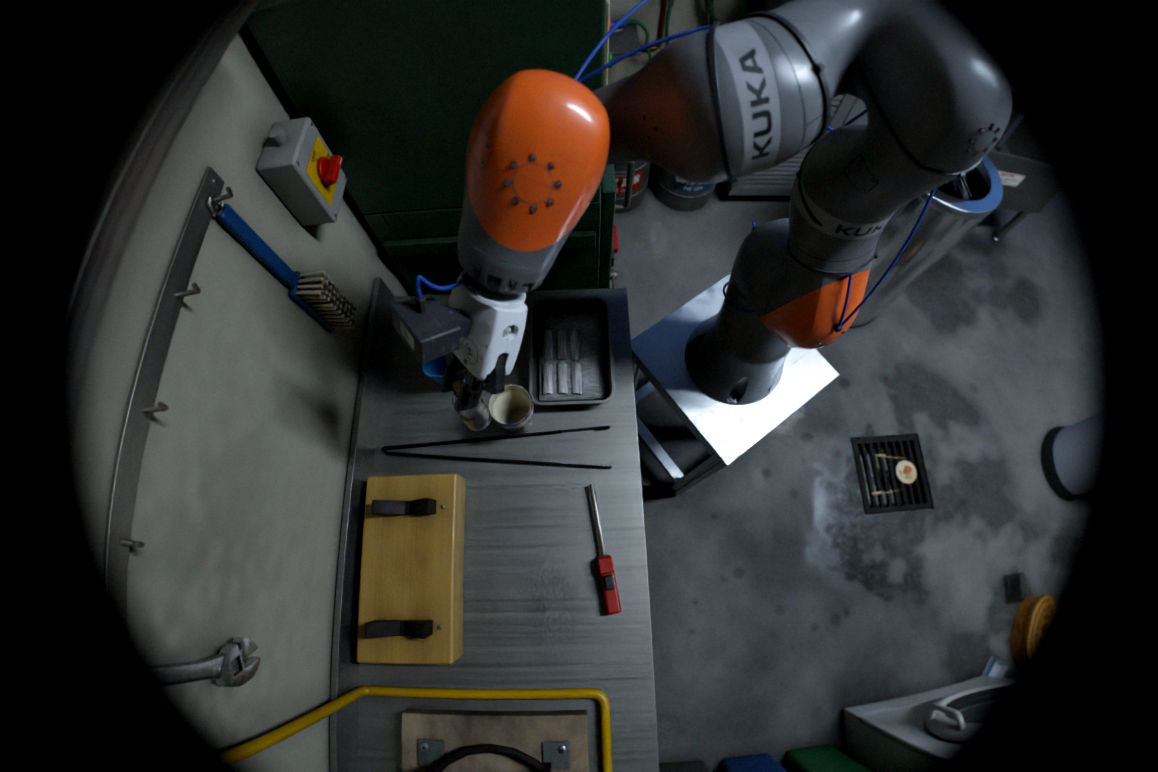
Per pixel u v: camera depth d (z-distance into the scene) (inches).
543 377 36.54
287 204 25.14
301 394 27.03
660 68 14.76
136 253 15.25
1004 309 74.76
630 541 33.08
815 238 23.09
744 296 32.84
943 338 72.82
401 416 36.58
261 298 23.40
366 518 31.17
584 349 37.52
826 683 55.83
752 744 53.57
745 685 56.17
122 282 14.63
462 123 26.77
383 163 29.26
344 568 29.70
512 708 29.34
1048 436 65.57
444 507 31.37
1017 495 63.40
